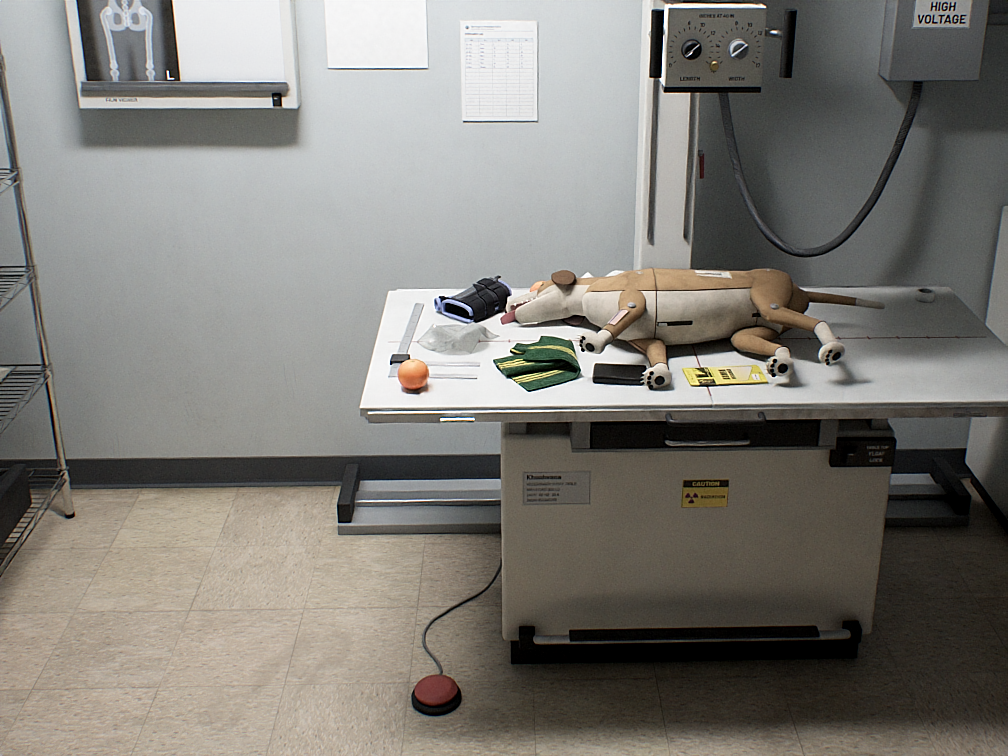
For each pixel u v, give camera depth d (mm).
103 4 3165
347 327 3605
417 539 3501
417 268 3545
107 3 3165
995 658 3011
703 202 3503
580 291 2891
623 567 2850
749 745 2718
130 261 3506
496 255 3539
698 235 3539
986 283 3627
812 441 2668
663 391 2604
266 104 3279
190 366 3633
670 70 2516
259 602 3210
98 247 3487
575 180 3465
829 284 3610
